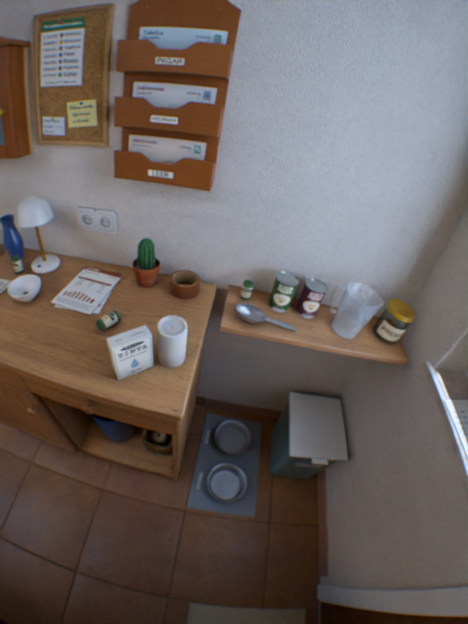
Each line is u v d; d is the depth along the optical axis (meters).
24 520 0.853
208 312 0.836
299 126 0.612
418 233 0.736
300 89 0.551
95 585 0.739
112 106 0.618
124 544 0.901
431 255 0.773
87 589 0.717
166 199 0.788
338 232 0.784
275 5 0.425
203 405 1.507
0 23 0.429
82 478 1.079
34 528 0.843
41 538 0.821
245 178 0.721
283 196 0.740
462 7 0.316
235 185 0.738
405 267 0.818
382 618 0.470
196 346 0.728
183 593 0.787
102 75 0.555
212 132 0.603
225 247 0.870
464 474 0.460
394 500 0.686
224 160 0.696
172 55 0.488
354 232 0.775
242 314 0.836
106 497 1.041
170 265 0.941
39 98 0.590
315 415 1.149
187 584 0.819
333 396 1.325
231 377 1.311
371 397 1.024
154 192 0.777
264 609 0.762
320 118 0.590
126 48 0.478
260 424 1.470
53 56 0.512
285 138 0.637
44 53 0.504
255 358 1.198
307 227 0.789
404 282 0.855
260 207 0.771
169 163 0.701
